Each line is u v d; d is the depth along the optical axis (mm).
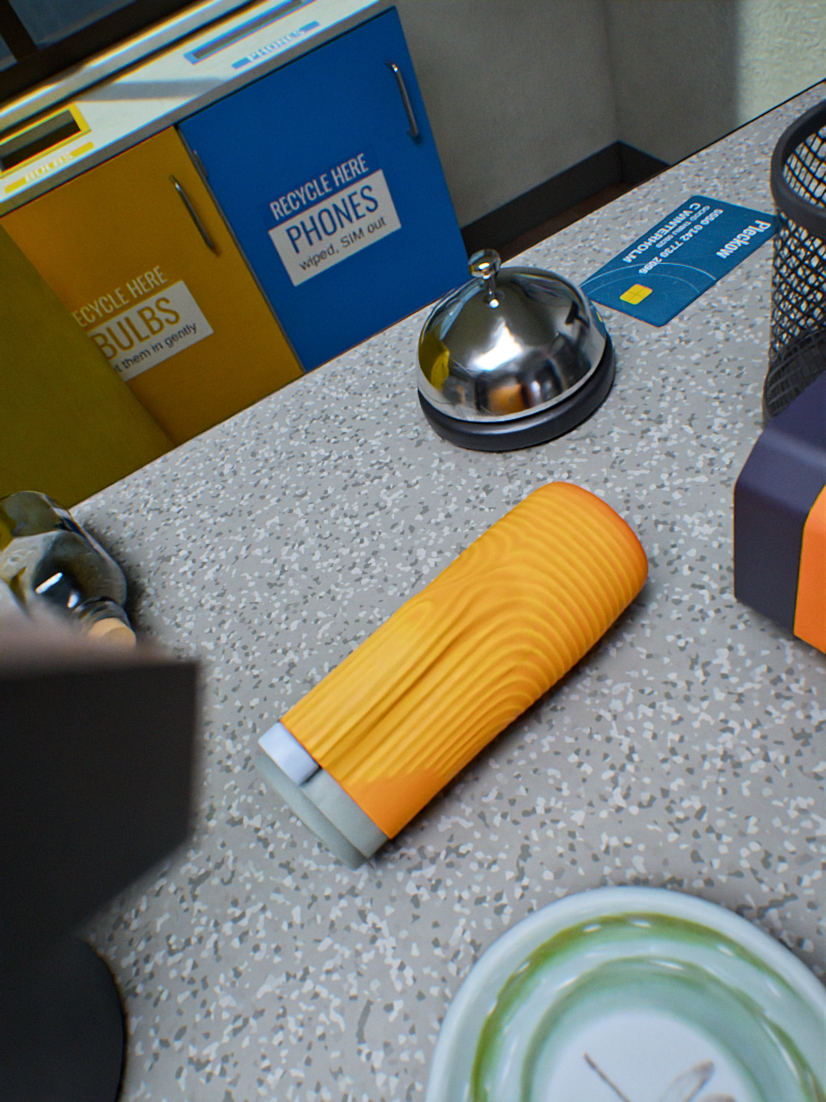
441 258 1681
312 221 1514
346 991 225
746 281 353
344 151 1459
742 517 216
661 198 409
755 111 1584
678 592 271
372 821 218
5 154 1460
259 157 1403
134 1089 226
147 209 1378
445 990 218
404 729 219
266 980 234
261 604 322
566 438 328
